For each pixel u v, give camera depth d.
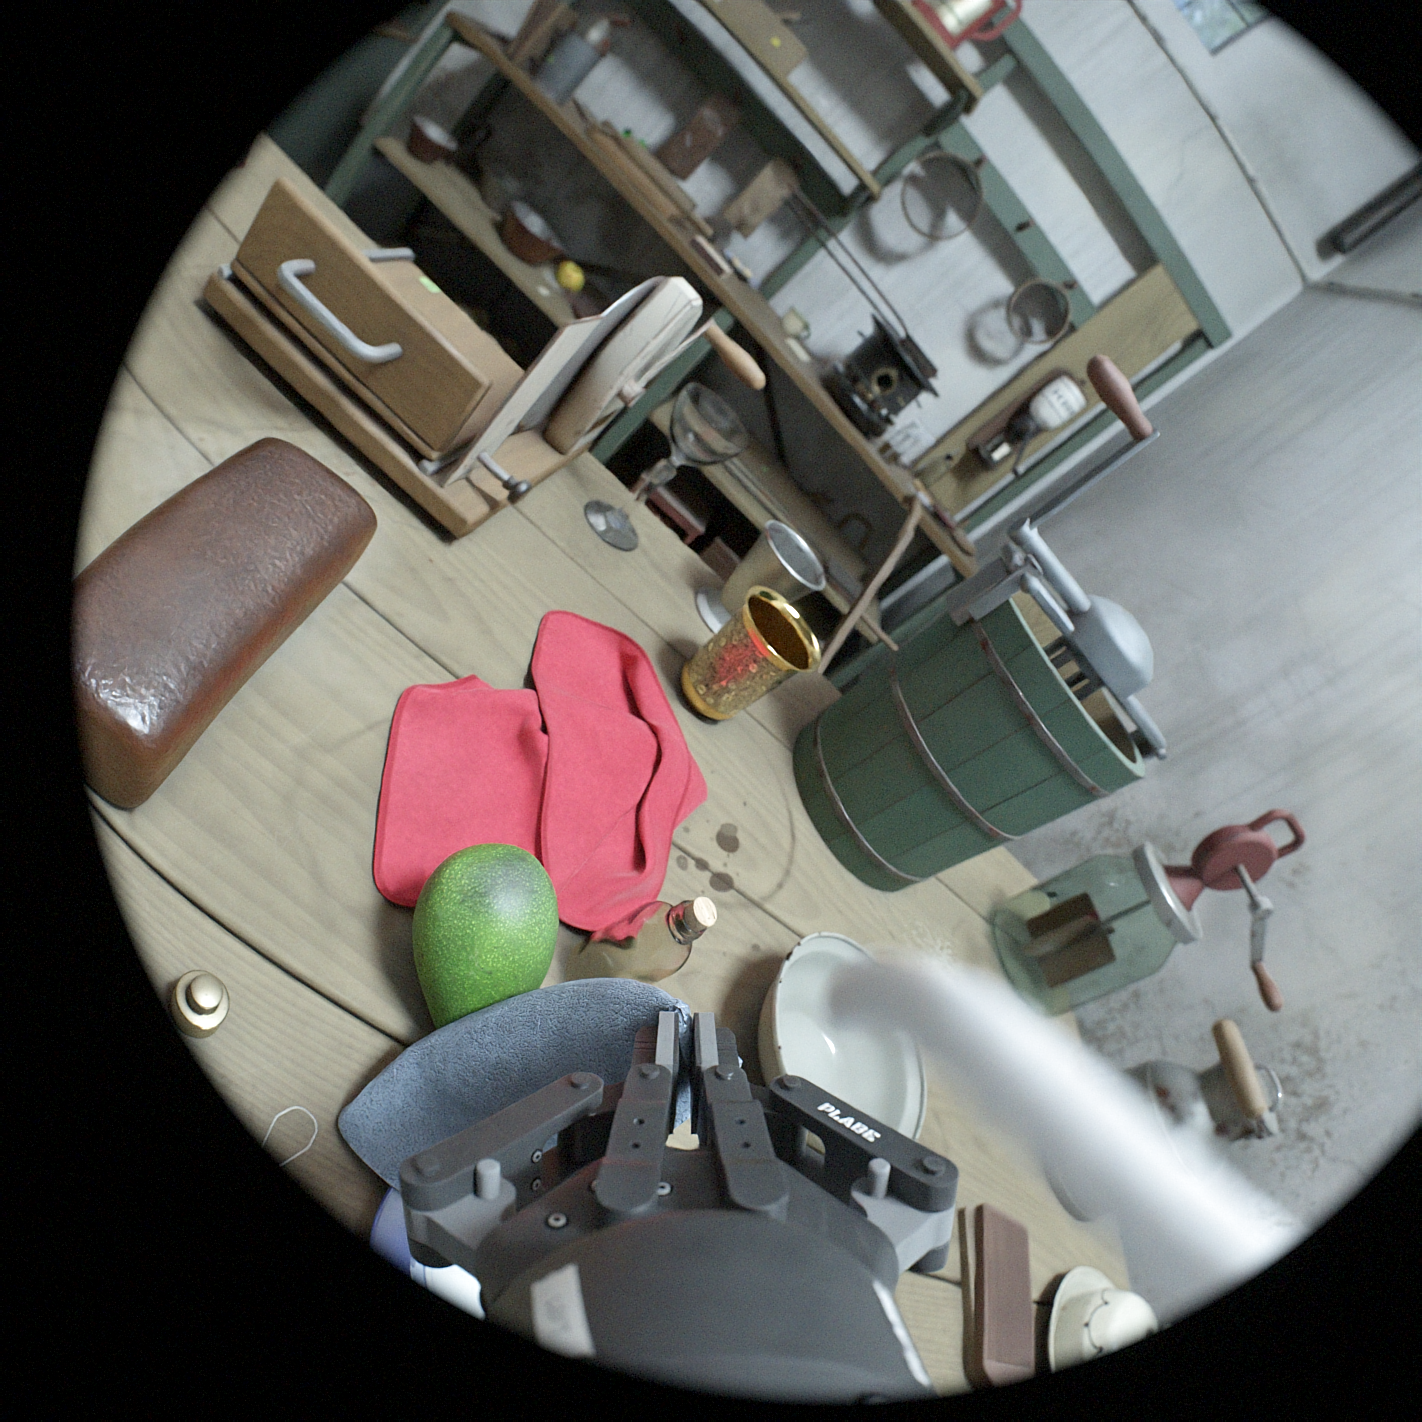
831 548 2.063
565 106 1.418
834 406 1.678
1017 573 0.541
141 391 0.321
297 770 0.302
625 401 0.551
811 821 0.627
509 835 0.375
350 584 0.387
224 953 0.232
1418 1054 0.549
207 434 0.353
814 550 2.009
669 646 0.616
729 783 0.566
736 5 1.374
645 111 1.679
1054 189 1.725
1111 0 1.465
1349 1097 0.574
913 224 1.657
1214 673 1.118
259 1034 0.225
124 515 0.284
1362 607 0.975
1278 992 0.619
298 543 0.298
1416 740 0.778
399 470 0.439
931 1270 0.134
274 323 0.400
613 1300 0.074
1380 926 0.670
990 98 1.623
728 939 0.462
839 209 1.714
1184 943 0.678
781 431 2.113
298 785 0.298
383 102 1.315
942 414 2.058
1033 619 0.704
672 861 0.465
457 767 0.374
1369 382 1.306
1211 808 0.947
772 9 1.540
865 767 0.598
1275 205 1.684
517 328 1.991
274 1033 0.230
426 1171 0.118
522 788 0.395
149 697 0.209
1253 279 1.792
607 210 1.813
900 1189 0.141
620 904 0.405
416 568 0.435
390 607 0.401
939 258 1.837
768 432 2.117
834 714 0.658
